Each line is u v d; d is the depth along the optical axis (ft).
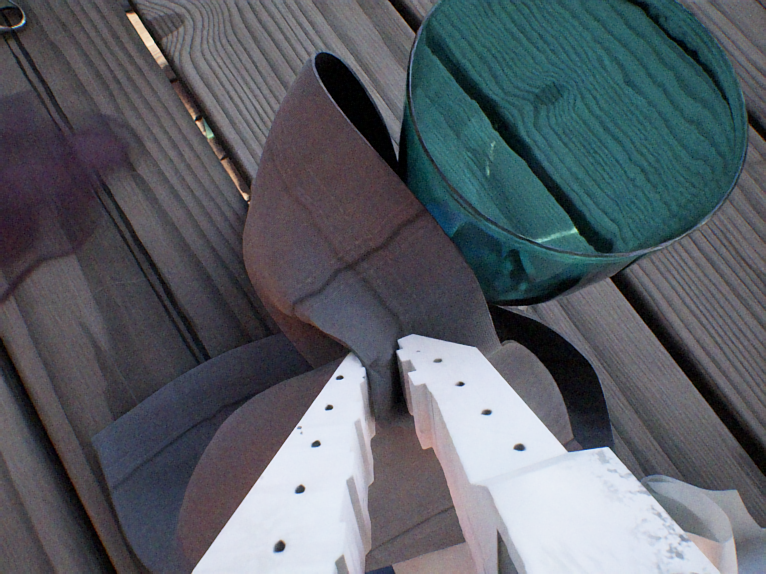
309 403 0.413
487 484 0.198
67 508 0.664
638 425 0.738
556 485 0.186
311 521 0.225
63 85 0.824
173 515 0.638
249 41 0.873
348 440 0.274
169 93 0.834
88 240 0.755
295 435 0.284
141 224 0.768
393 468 0.465
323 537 0.216
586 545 0.164
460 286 0.351
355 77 0.412
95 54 0.844
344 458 0.261
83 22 0.860
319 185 0.370
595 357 0.762
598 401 0.666
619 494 0.179
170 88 0.839
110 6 0.873
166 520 0.633
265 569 0.205
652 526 0.167
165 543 0.611
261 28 0.882
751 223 0.846
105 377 0.703
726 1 0.980
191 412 0.691
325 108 0.348
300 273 0.384
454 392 0.296
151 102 0.827
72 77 0.829
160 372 0.710
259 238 0.420
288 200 0.390
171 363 0.714
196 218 0.777
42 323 0.717
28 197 0.762
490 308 0.706
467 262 0.345
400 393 0.372
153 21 0.870
